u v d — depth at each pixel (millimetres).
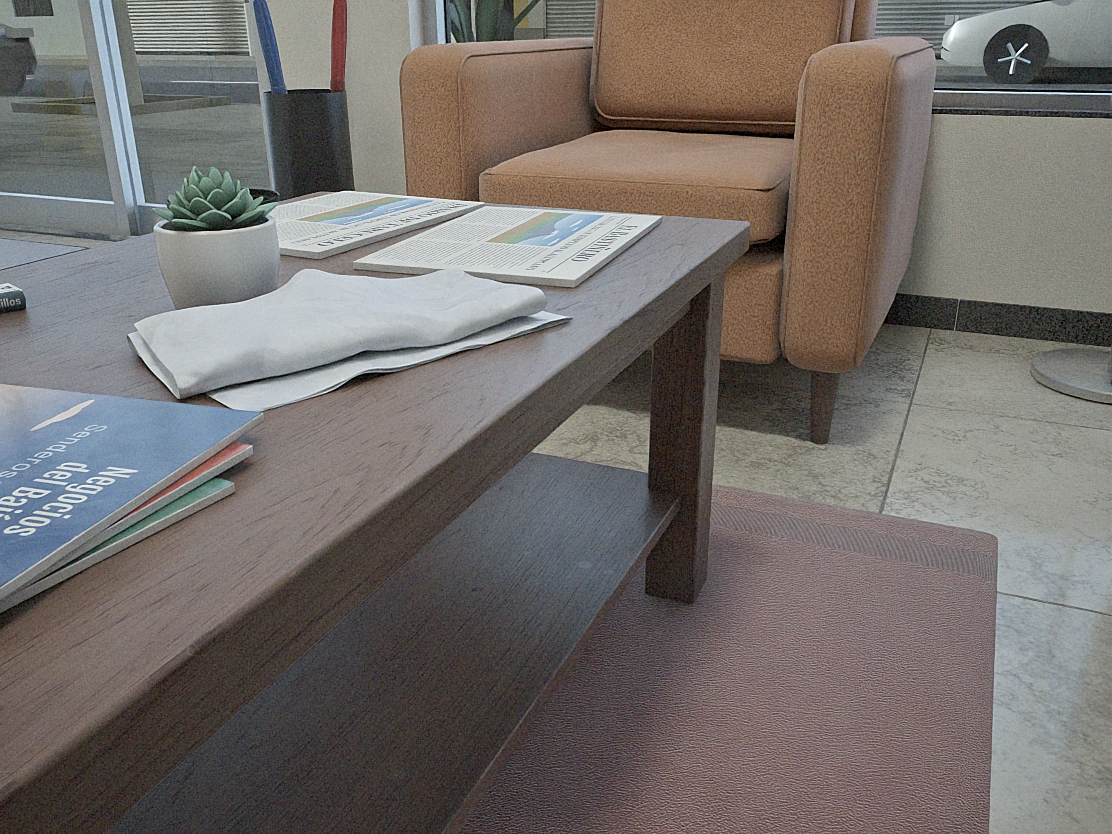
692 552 1082
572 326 661
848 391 1762
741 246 975
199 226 644
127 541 384
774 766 868
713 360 1022
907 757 878
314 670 777
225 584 359
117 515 384
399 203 1081
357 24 2437
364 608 859
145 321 610
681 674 992
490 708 732
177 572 367
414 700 742
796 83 1754
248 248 656
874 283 1388
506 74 1626
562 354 605
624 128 1947
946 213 2032
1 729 286
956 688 968
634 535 977
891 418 1641
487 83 1572
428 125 1553
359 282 661
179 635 329
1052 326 2014
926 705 944
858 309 1388
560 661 786
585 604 862
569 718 931
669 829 802
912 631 1058
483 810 823
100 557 374
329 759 683
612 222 967
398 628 830
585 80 1931
